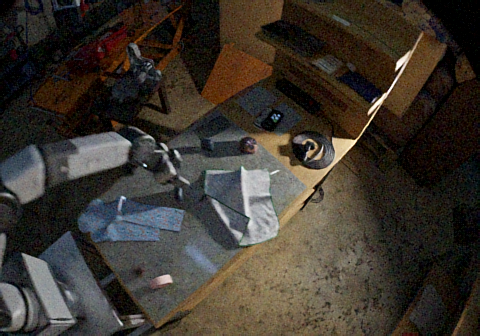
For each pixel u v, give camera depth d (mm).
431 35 727
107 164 472
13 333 512
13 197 319
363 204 1811
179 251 868
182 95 2191
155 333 1530
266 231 886
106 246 876
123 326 812
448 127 1236
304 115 1064
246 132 1030
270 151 998
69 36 2440
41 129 2144
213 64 2343
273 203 922
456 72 897
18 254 627
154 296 817
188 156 993
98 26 2811
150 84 1704
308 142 976
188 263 854
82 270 851
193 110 2123
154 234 887
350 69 755
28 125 2184
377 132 1708
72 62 1447
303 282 1631
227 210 902
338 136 1027
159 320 789
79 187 1896
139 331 1408
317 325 1526
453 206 1790
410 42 496
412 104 1221
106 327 782
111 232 887
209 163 980
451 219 1745
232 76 1955
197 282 833
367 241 1712
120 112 1618
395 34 520
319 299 1587
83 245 984
